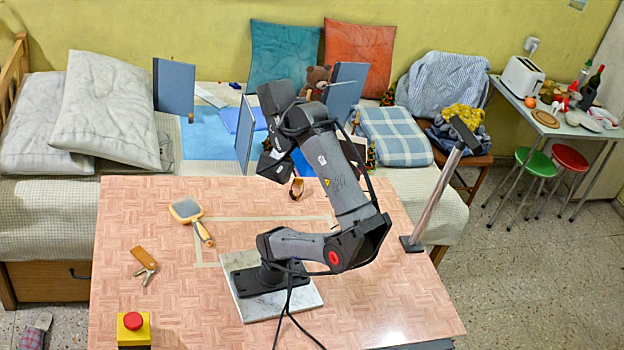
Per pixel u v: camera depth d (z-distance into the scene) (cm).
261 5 229.1
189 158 190.8
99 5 208.4
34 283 180.9
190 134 202.7
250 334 106.0
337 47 238.3
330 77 242.1
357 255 87.3
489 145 265.2
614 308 257.7
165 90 203.4
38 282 181.1
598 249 298.1
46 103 184.2
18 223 158.0
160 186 135.8
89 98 173.2
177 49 233.3
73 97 170.1
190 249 120.9
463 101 283.1
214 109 220.5
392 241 138.2
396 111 232.9
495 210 306.9
